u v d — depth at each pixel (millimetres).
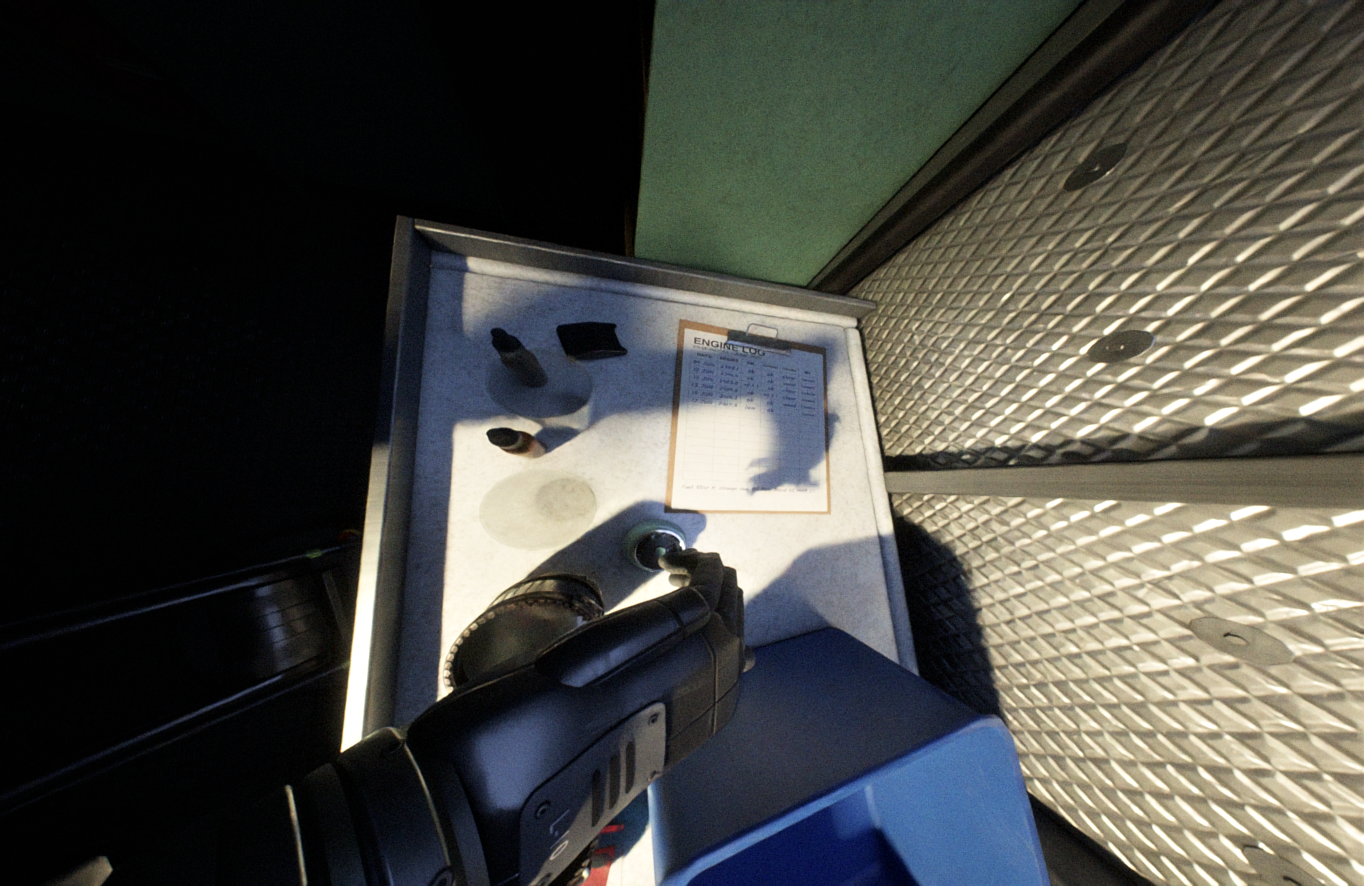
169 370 804
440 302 276
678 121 287
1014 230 302
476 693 74
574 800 67
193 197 882
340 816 51
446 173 901
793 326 397
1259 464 167
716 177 342
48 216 787
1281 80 182
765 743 194
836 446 384
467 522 253
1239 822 201
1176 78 215
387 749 61
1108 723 254
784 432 360
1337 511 172
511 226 1104
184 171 886
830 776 169
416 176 906
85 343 767
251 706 502
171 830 656
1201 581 211
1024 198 295
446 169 890
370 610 203
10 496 691
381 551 211
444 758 62
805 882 280
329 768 60
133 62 707
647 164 325
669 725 89
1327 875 176
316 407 881
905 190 360
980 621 340
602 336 299
